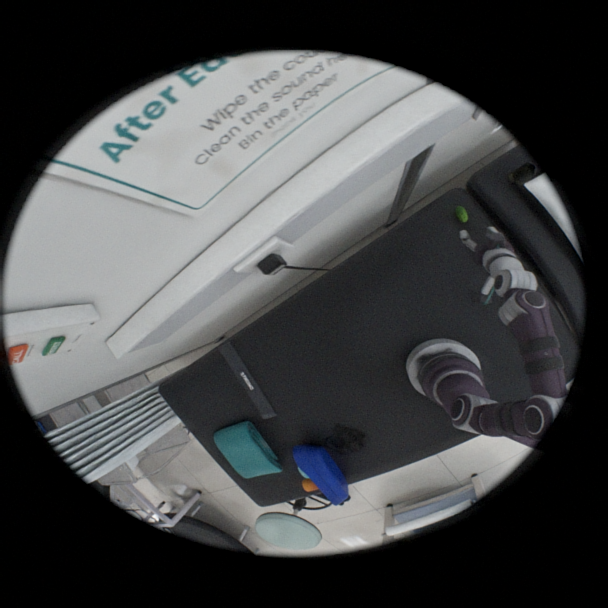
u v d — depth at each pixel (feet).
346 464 2.422
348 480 2.445
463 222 1.870
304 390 2.439
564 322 1.731
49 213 0.515
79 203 0.555
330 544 5.402
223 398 2.718
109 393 4.894
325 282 2.243
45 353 0.856
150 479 6.858
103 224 0.674
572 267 1.619
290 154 0.895
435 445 2.150
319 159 0.986
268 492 2.751
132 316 1.423
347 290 2.198
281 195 1.049
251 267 1.277
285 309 2.384
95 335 1.329
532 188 1.520
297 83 0.566
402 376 2.165
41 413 1.946
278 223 1.071
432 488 4.493
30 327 0.706
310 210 1.109
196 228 1.003
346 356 2.279
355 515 5.062
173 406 2.956
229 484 5.927
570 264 1.623
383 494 4.805
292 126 0.727
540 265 1.734
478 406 1.156
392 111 0.879
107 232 0.714
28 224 0.490
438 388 1.589
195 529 5.736
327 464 2.218
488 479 4.139
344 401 2.345
